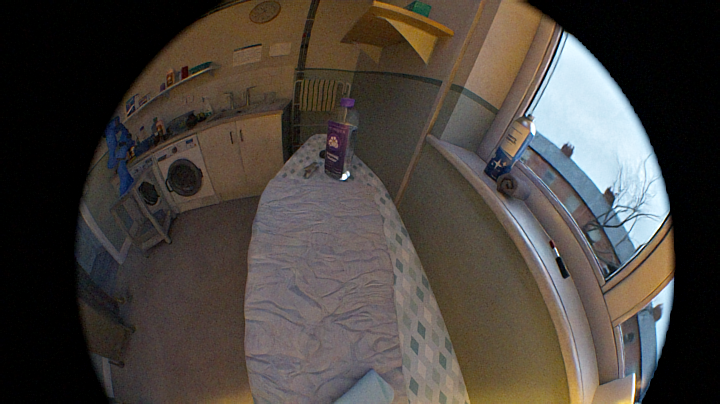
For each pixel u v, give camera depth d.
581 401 0.084
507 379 0.274
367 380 0.220
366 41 0.461
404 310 0.318
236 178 1.257
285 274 0.299
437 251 0.520
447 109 0.356
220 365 0.745
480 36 0.130
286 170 0.468
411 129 0.539
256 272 0.283
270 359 0.217
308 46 0.734
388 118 0.685
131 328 0.417
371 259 0.360
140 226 0.890
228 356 0.798
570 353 0.139
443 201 0.464
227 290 1.021
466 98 0.303
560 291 0.196
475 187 0.325
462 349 0.429
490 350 0.335
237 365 0.791
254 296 0.258
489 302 0.346
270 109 0.904
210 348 0.773
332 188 0.456
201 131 0.717
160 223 0.867
